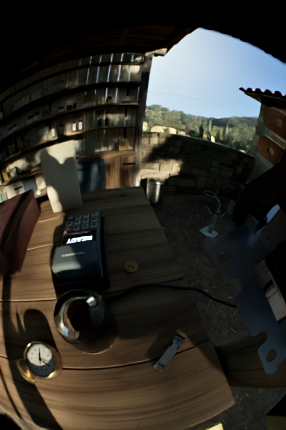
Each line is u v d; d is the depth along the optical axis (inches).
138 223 13.82
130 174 61.63
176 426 3.36
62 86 22.31
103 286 8.92
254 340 4.53
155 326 7.83
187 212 82.52
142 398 4.74
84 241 8.69
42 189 59.00
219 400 4.48
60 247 7.90
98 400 4.20
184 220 76.75
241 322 41.80
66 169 11.13
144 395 4.89
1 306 6.00
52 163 10.02
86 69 19.16
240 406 19.65
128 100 41.89
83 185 57.77
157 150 69.89
